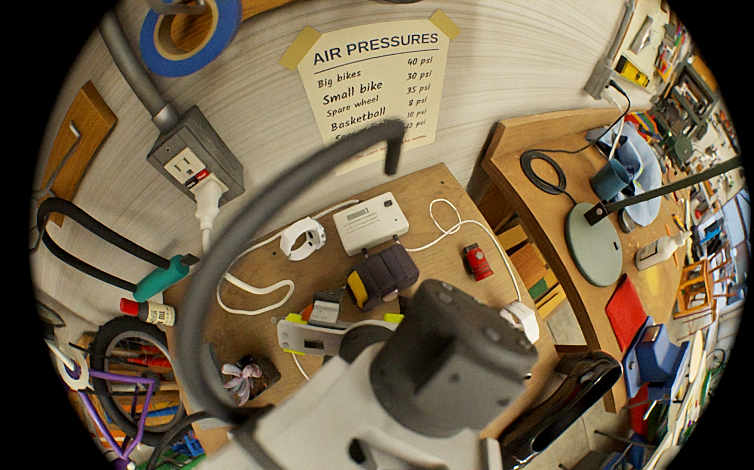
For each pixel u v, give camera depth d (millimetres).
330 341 157
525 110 335
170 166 115
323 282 305
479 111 300
